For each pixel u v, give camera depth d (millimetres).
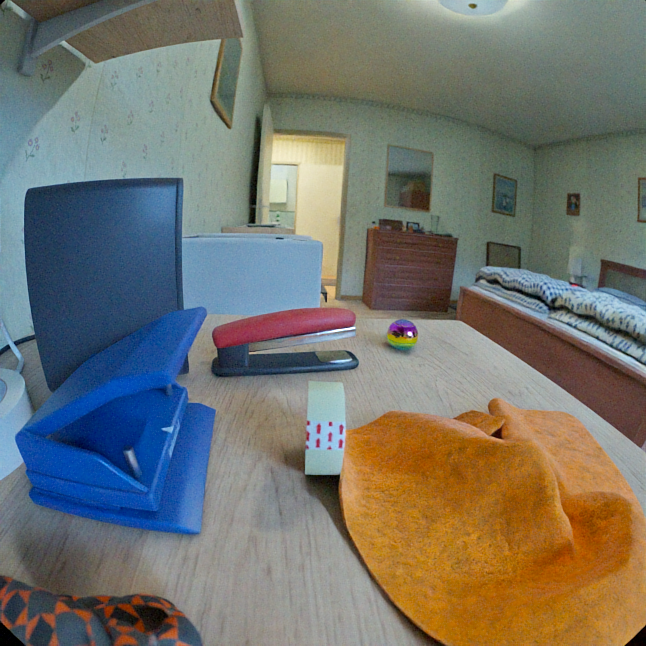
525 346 1622
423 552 112
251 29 1516
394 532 126
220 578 95
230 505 139
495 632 56
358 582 99
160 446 142
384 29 1649
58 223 167
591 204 2639
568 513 110
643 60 823
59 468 96
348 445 193
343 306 3551
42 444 91
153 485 115
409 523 131
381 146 3391
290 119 3196
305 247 583
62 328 187
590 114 1916
